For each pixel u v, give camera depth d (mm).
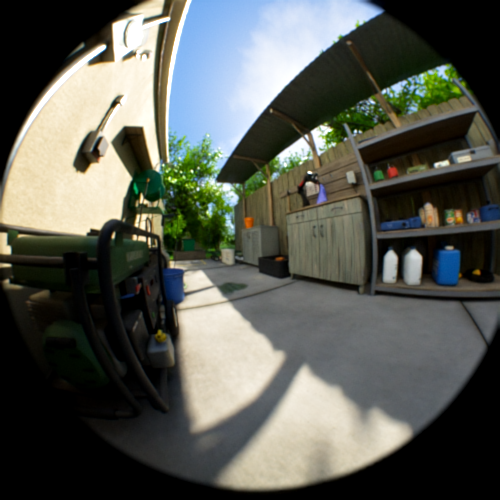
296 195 2099
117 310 121
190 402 169
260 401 201
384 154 801
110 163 553
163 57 423
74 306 115
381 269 957
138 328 216
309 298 947
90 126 231
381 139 612
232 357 402
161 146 1911
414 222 537
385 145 684
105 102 240
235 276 1805
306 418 125
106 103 252
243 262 2877
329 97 992
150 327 302
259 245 2253
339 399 155
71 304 107
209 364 350
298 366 333
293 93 996
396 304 518
